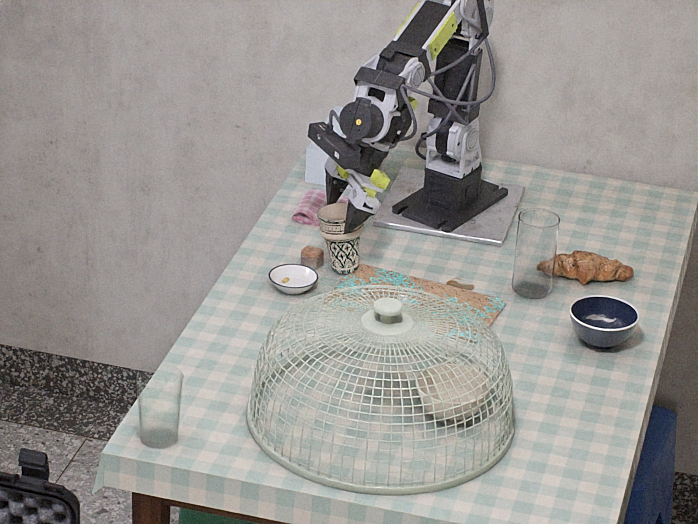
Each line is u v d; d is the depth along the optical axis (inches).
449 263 139.74
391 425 113.61
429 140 143.13
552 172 153.36
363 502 114.28
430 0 136.85
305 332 118.02
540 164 155.20
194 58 158.65
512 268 139.60
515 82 152.62
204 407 122.01
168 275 168.54
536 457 119.24
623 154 153.05
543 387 126.15
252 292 134.66
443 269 138.93
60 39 160.94
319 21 154.46
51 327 174.05
